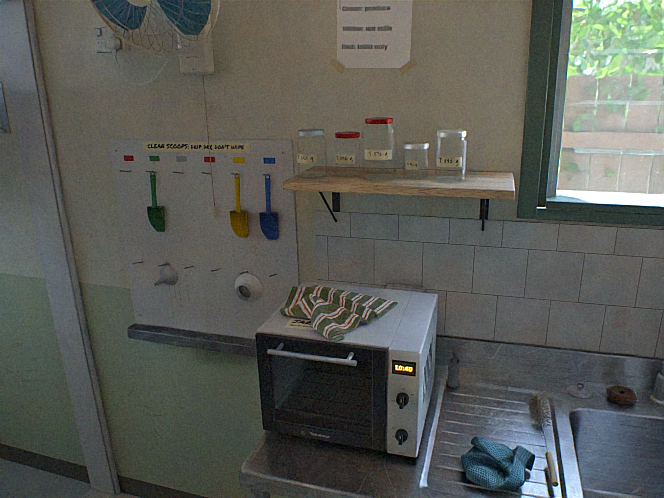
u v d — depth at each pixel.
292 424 1.307
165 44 1.623
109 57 1.695
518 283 1.514
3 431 2.485
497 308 1.555
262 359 1.268
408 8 1.384
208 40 1.548
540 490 1.144
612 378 1.506
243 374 1.923
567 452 1.249
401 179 1.357
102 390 2.177
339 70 1.485
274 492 1.210
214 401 2.006
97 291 2.016
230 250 1.762
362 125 1.518
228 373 1.943
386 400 1.216
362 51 1.453
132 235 1.866
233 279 1.794
